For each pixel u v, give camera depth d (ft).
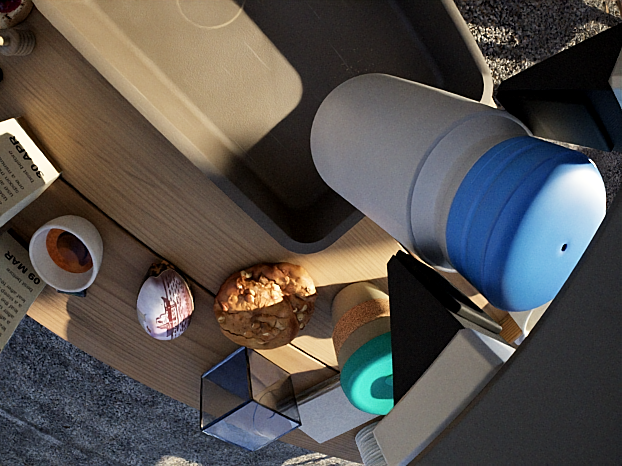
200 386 1.212
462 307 0.195
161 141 0.797
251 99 0.798
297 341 1.211
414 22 0.768
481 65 0.718
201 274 0.994
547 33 3.712
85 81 0.675
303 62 0.785
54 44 0.608
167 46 0.688
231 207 0.925
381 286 1.185
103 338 1.011
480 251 0.191
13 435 4.752
